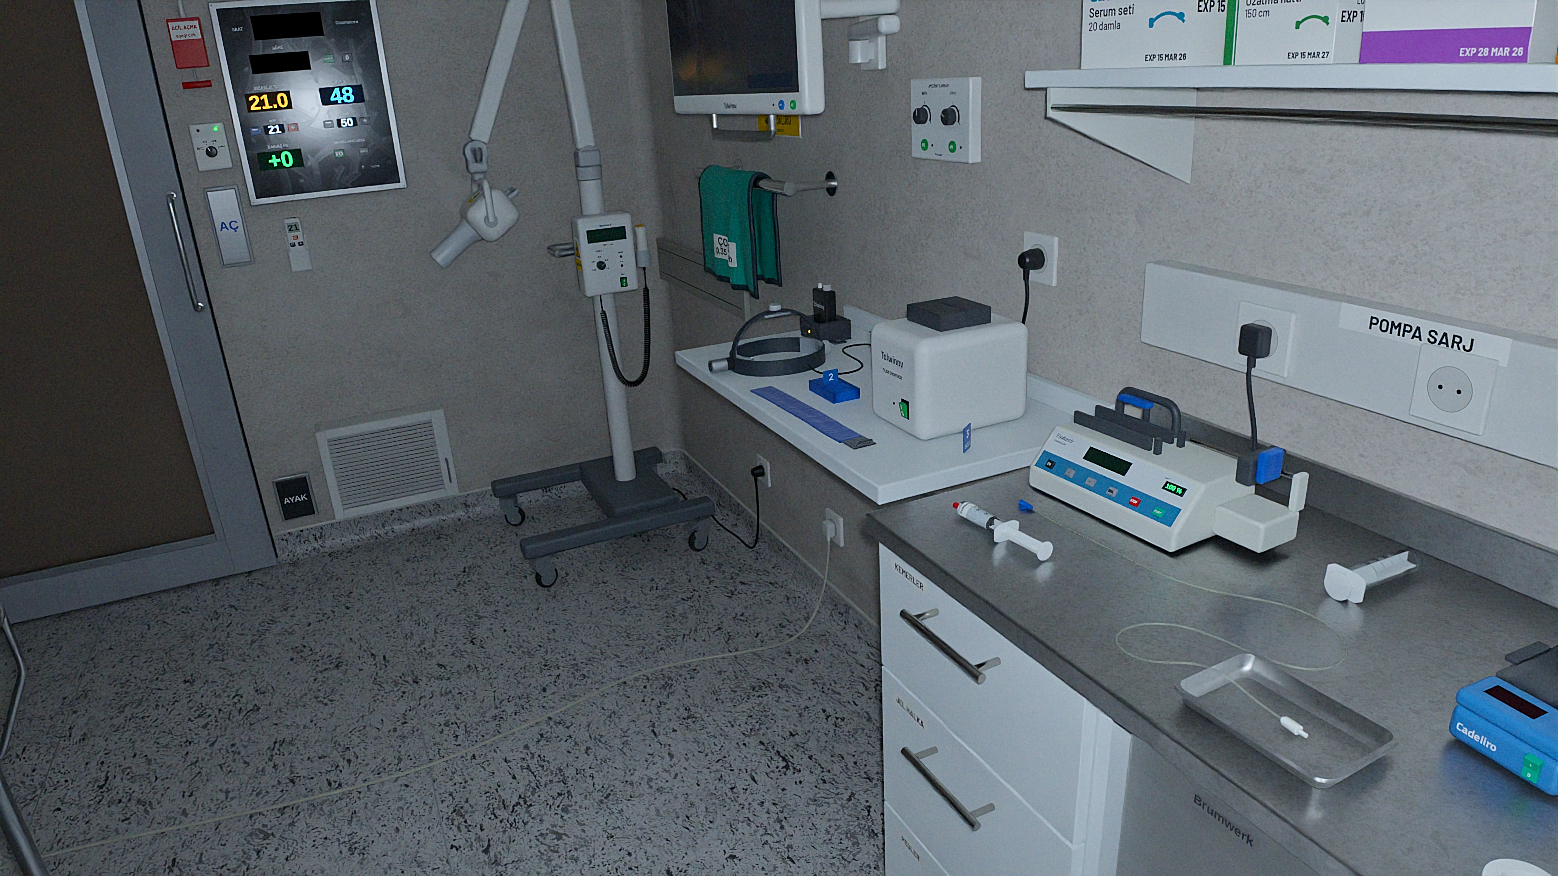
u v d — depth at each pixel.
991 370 1.574
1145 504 1.188
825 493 2.695
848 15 1.721
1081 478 1.277
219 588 3.164
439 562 3.265
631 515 3.117
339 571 3.239
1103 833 1.038
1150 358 1.484
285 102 2.908
